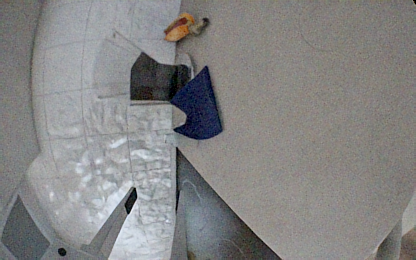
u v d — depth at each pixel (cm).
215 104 29.5
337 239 9.8
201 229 45.5
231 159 27.2
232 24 22.7
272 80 18.0
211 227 39.2
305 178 14.8
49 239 34.7
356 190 9.1
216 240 37.2
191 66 35.9
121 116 47.2
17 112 21.3
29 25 16.6
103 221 54.3
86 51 35.0
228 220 31.7
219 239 35.7
